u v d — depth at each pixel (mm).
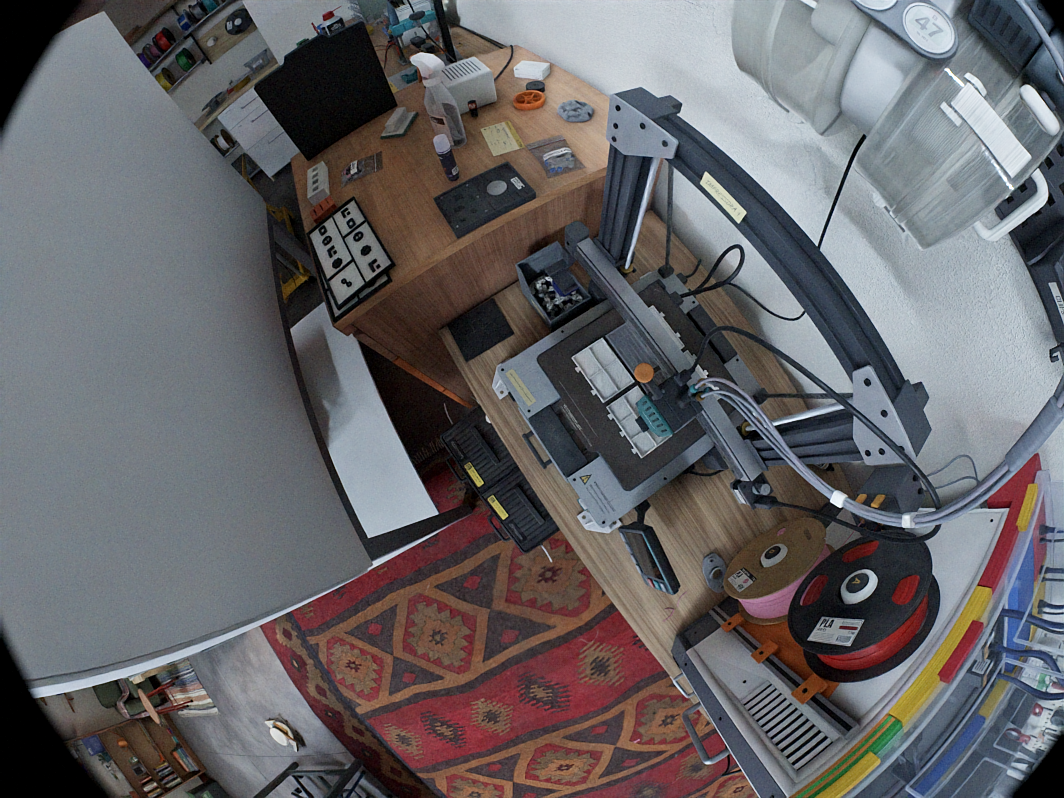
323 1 831
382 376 1451
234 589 228
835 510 530
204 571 203
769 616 401
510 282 718
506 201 504
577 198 586
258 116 1302
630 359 561
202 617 165
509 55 659
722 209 255
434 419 1402
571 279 595
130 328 206
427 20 547
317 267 499
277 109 414
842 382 541
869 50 89
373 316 534
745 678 324
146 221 245
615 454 531
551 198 542
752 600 422
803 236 219
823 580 329
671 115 252
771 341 692
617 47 489
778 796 120
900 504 332
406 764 964
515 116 580
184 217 352
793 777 131
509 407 659
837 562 334
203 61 717
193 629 146
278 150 1658
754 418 312
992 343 208
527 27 625
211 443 307
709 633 479
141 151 208
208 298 396
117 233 180
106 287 164
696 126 502
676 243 736
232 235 522
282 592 296
